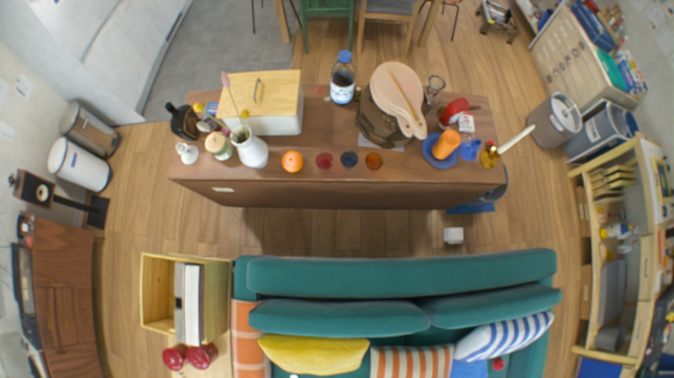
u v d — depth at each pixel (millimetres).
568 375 1257
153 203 1682
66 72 1023
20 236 745
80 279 1209
